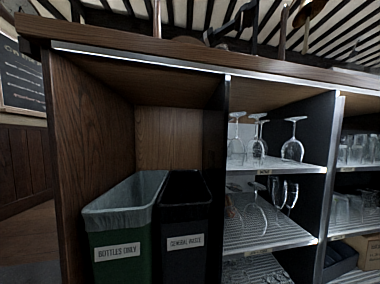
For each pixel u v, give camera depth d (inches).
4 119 35.65
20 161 39.25
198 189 25.23
